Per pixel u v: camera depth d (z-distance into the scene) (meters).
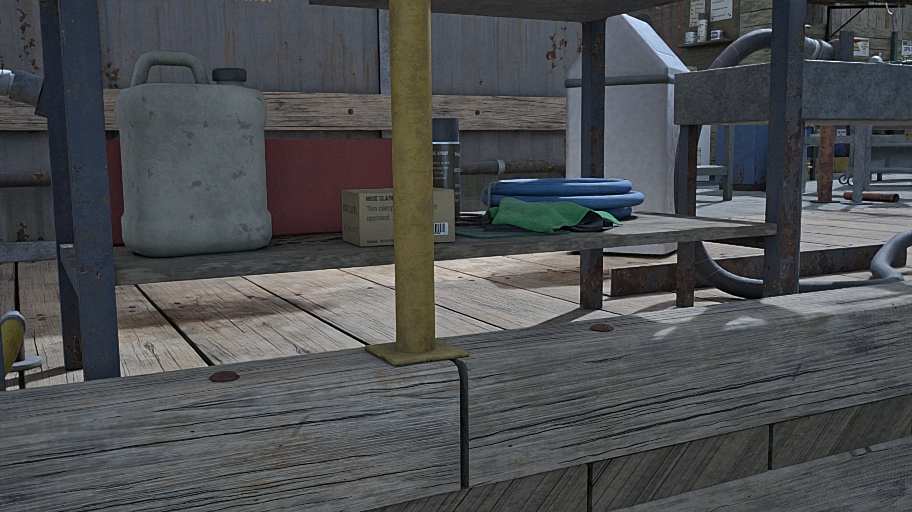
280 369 0.966
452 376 0.974
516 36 3.981
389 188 1.361
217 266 1.108
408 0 0.959
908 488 1.379
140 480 0.828
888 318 1.312
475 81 3.917
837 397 1.278
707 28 6.174
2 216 3.095
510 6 1.782
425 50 0.973
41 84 1.497
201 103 1.159
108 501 0.817
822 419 1.275
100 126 1.018
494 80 3.945
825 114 1.782
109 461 0.813
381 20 3.660
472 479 1.000
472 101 3.849
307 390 0.899
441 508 0.990
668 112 2.940
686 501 1.160
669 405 1.127
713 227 1.500
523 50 3.997
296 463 0.899
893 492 1.363
